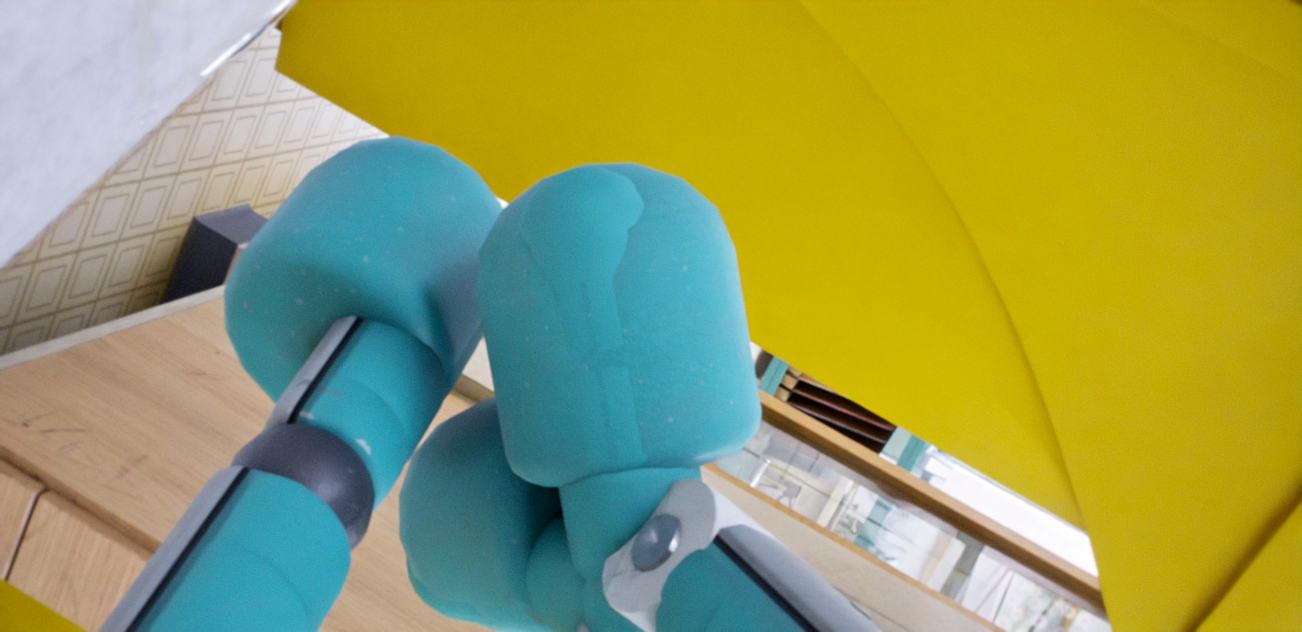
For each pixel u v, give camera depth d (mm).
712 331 153
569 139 1555
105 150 345
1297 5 1189
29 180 326
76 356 1767
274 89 2193
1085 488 1479
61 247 1912
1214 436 1400
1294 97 1236
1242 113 1258
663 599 143
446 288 164
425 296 162
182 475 1645
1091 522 1494
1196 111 1273
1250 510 1420
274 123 2242
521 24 1516
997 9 1300
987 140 1357
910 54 1349
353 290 161
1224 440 1398
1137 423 1425
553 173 1582
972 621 2097
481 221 172
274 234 163
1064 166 1340
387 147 173
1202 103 1268
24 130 316
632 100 1505
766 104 1449
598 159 1552
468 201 172
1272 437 1378
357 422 153
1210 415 1392
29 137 318
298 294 163
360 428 152
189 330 1936
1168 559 1479
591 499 152
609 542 152
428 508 172
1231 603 1454
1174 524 1459
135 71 340
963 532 2457
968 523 2453
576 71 1515
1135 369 1401
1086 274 1378
